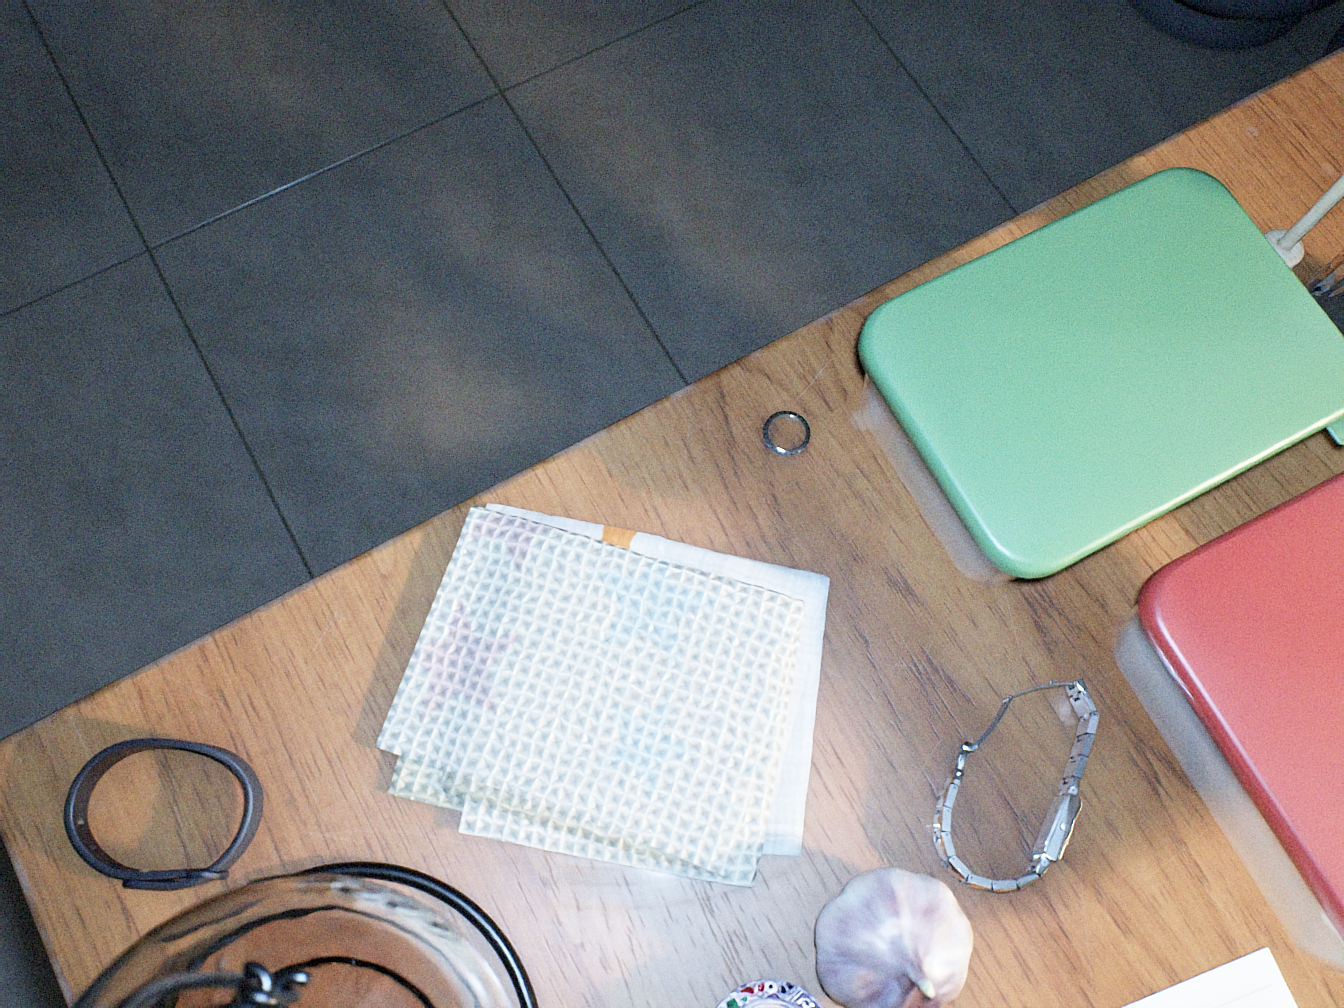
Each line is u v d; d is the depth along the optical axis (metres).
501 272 1.380
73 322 1.345
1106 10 1.529
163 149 1.423
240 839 0.427
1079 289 0.449
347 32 1.486
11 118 1.432
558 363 1.344
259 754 0.453
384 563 0.479
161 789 0.448
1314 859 0.383
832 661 0.470
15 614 1.234
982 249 0.534
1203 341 0.444
